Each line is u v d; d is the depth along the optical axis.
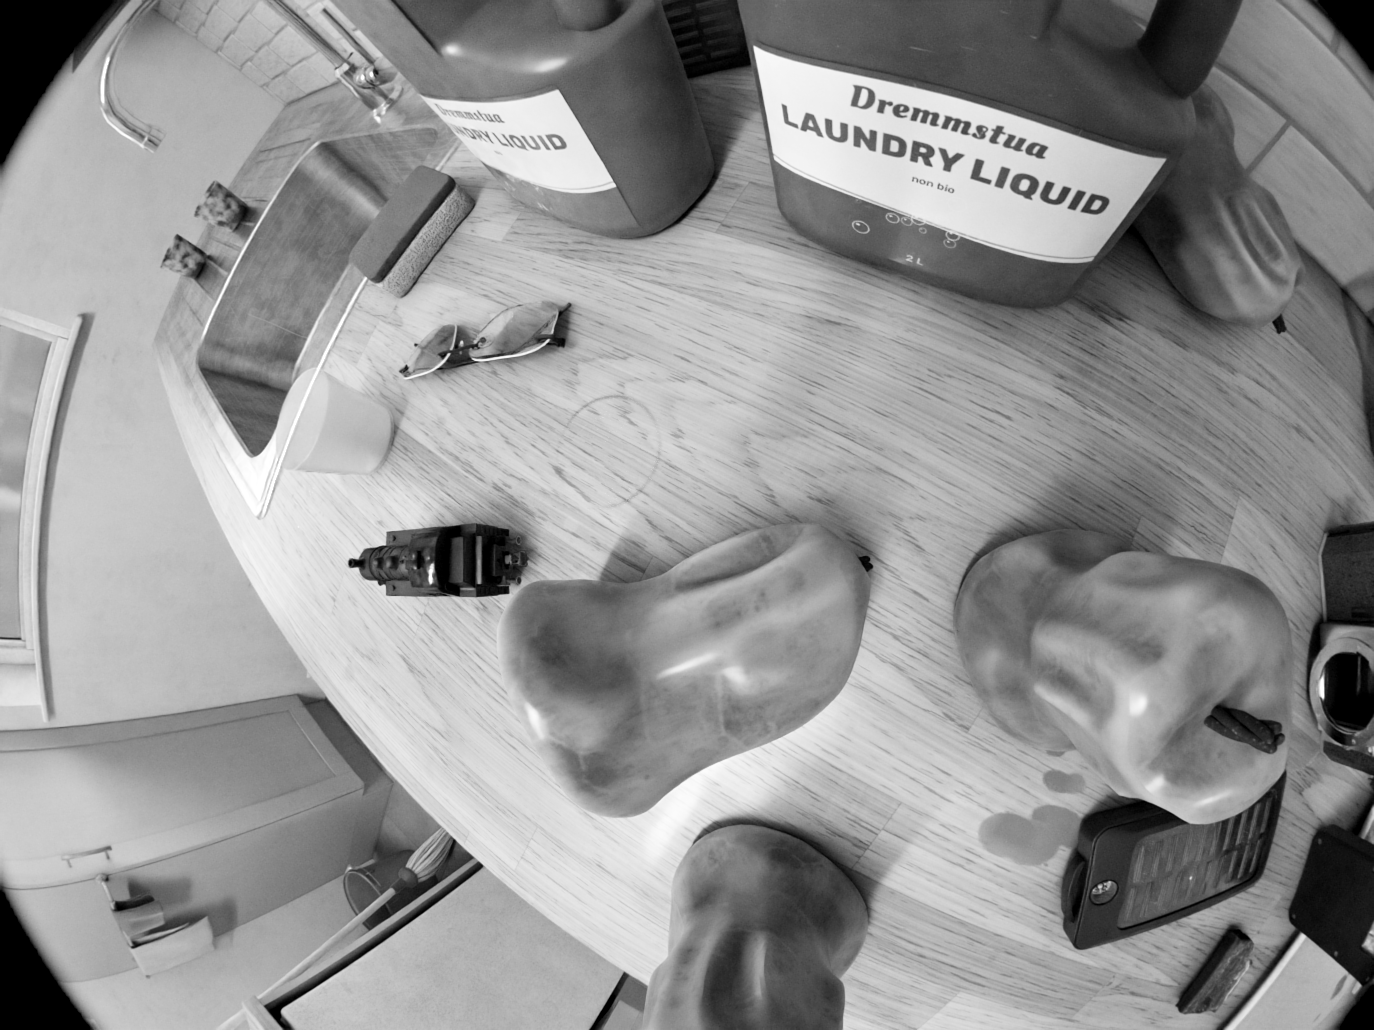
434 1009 0.635
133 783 0.552
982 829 0.165
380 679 0.250
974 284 0.174
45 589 0.397
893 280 0.199
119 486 0.570
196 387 0.391
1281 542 0.137
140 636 0.697
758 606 0.133
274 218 0.424
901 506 0.190
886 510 0.191
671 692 0.130
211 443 0.356
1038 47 0.066
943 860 0.168
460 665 0.234
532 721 0.113
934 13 0.071
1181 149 0.073
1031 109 0.085
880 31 0.084
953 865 0.166
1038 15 0.057
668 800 0.200
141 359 0.532
